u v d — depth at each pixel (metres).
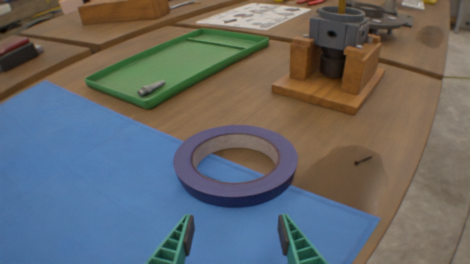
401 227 1.020
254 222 0.248
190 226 0.162
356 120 0.357
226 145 0.326
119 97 0.428
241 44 0.575
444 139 1.419
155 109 0.405
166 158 0.323
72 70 0.554
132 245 0.231
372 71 0.396
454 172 1.216
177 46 0.591
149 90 0.427
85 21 0.881
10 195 0.280
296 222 0.244
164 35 0.671
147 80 0.473
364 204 0.253
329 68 0.393
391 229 1.020
